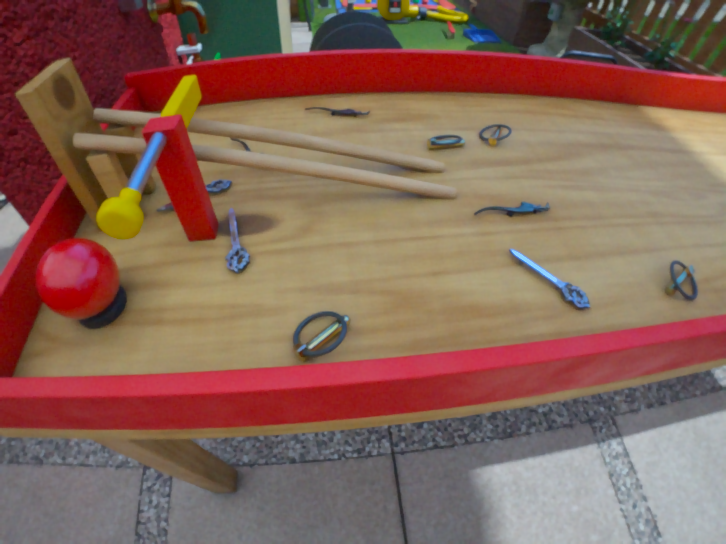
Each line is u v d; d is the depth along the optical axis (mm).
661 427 783
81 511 671
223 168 447
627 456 748
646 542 631
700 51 1494
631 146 506
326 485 734
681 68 1482
